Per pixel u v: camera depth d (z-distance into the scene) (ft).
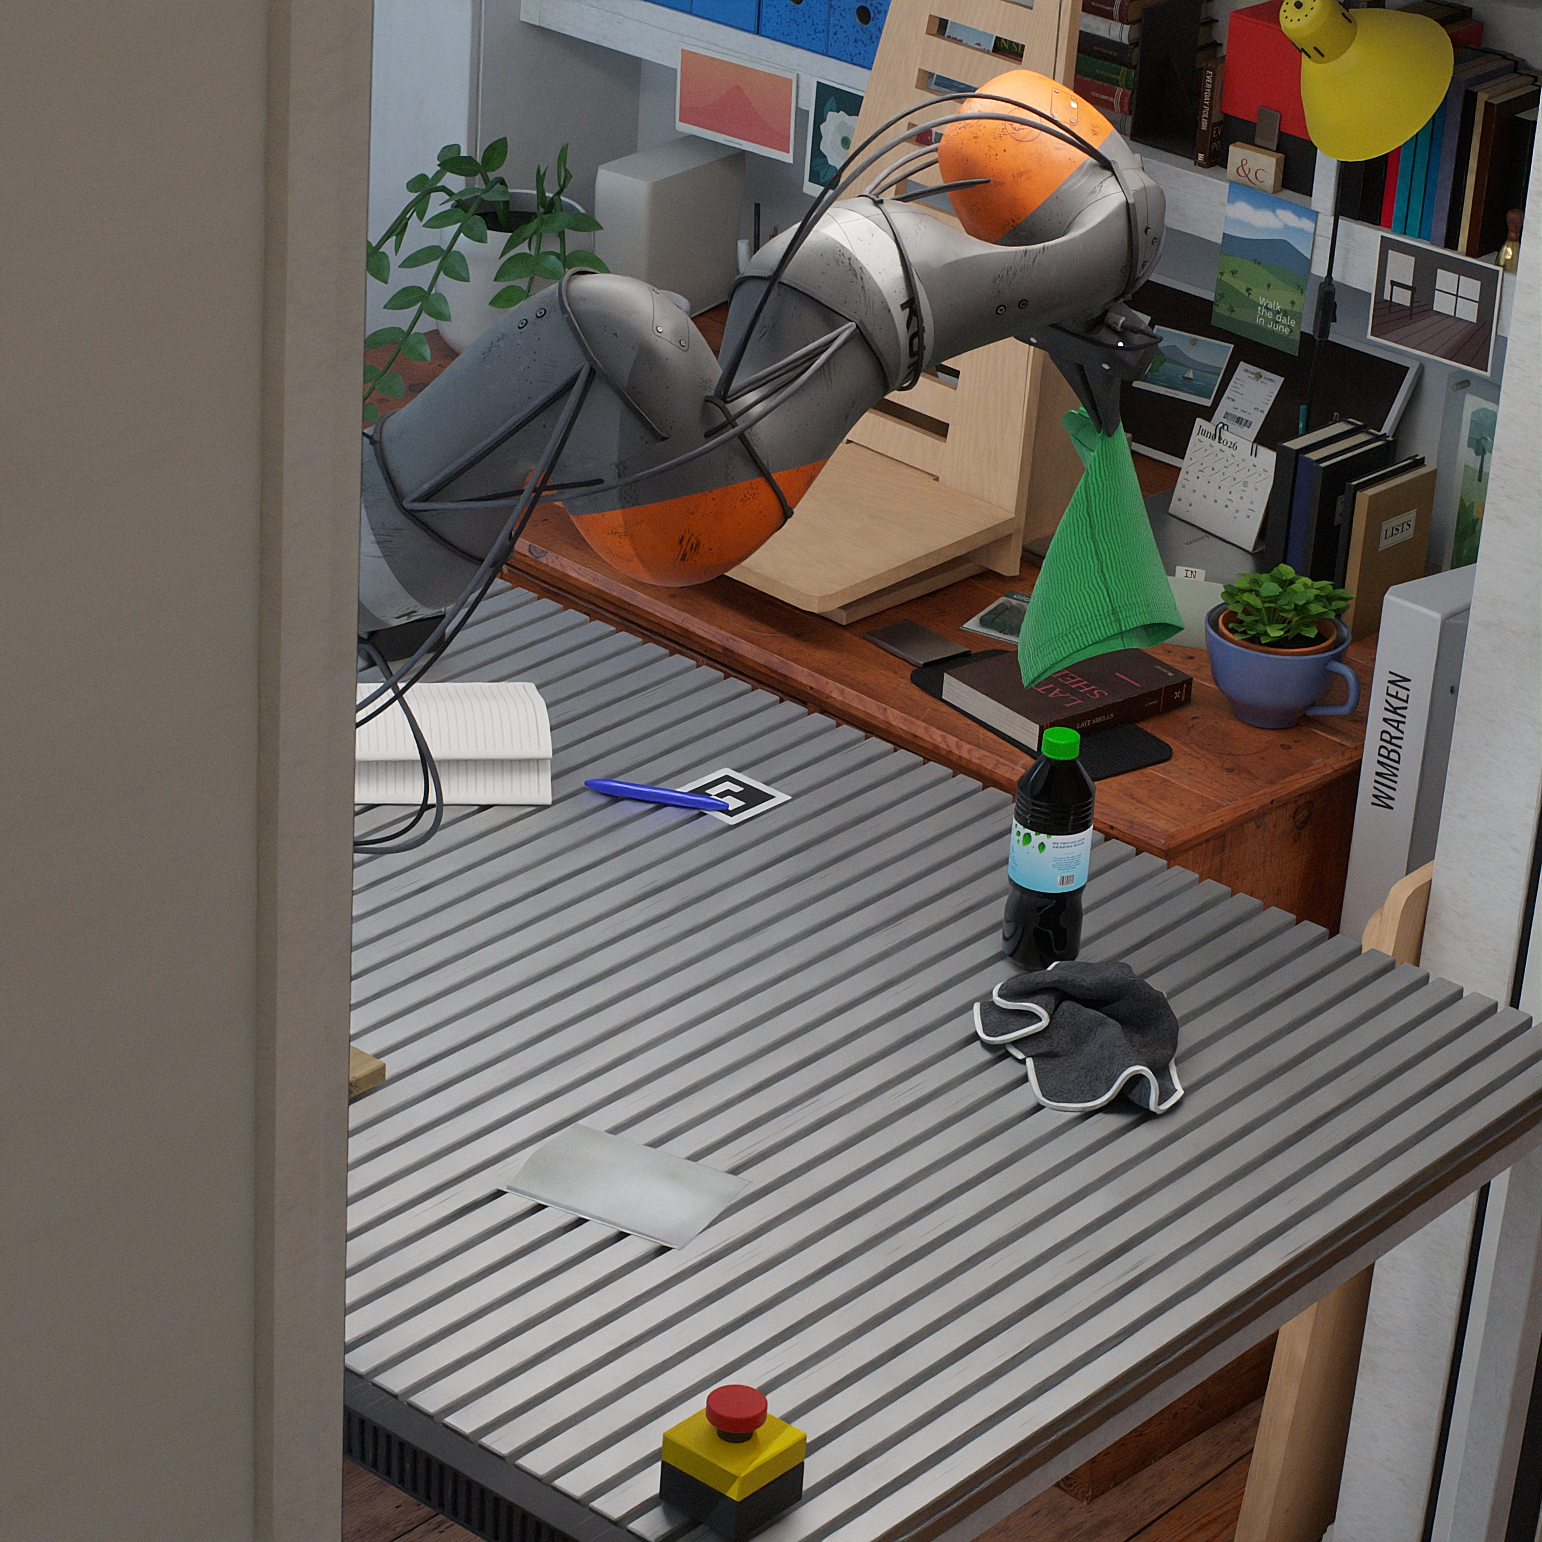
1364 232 14.677
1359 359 15.683
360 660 13.040
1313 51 13.820
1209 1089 11.072
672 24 16.444
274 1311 8.063
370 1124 10.703
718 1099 10.882
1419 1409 13.541
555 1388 9.728
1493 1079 11.202
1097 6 15.262
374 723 12.238
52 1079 7.451
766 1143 10.707
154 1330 7.889
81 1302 7.705
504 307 15.819
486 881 11.837
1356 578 14.566
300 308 7.209
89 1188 7.620
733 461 9.653
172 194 6.964
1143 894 12.005
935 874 12.036
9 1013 7.312
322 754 7.640
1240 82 14.953
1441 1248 13.286
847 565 14.362
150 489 7.155
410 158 17.184
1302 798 13.924
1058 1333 10.059
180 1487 8.101
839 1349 9.973
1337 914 14.349
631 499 9.583
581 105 17.425
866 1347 9.932
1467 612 13.447
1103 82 15.374
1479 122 14.308
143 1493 8.022
